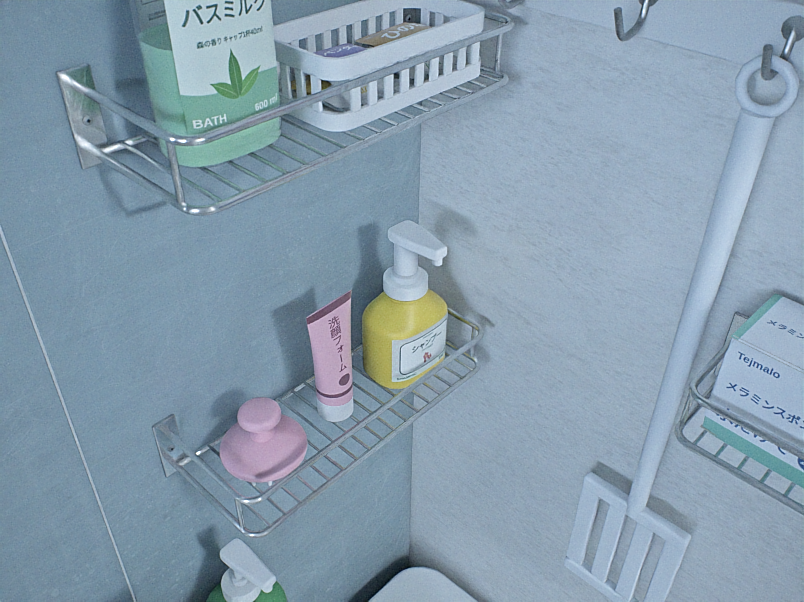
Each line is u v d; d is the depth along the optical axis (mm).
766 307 536
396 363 739
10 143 462
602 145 614
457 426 933
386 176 741
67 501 618
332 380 695
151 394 636
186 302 621
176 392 657
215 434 718
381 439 712
